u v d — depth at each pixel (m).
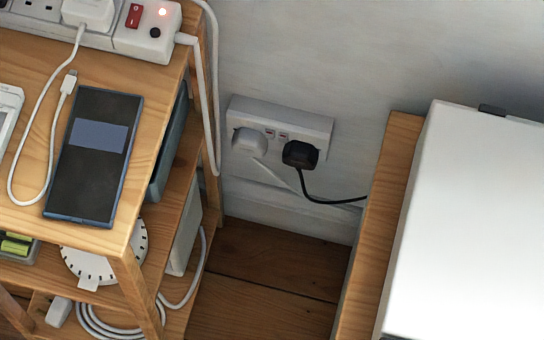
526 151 1.138
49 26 1.114
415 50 1.222
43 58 1.138
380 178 1.287
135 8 1.110
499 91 1.261
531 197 1.120
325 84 1.365
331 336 1.695
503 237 1.104
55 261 1.371
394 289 1.084
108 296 1.356
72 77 1.124
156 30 1.104
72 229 1.073
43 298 1.762
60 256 1.373
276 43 1.295
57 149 1.103
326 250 1.900
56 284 1.360
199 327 1.849
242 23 1.270
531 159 1.135
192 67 1.307
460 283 1.087
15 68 1.134
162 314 1.748
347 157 1.574
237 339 1.843
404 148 1.301
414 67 1.261
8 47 1.143
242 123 1.466
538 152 1.137
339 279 1.882
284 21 1.238
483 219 1.111
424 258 1.095
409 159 1.296
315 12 1.200
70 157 1.090
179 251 1.645
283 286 1.876
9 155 1.100
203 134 1.435
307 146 1.467
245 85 1.431
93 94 1.115
